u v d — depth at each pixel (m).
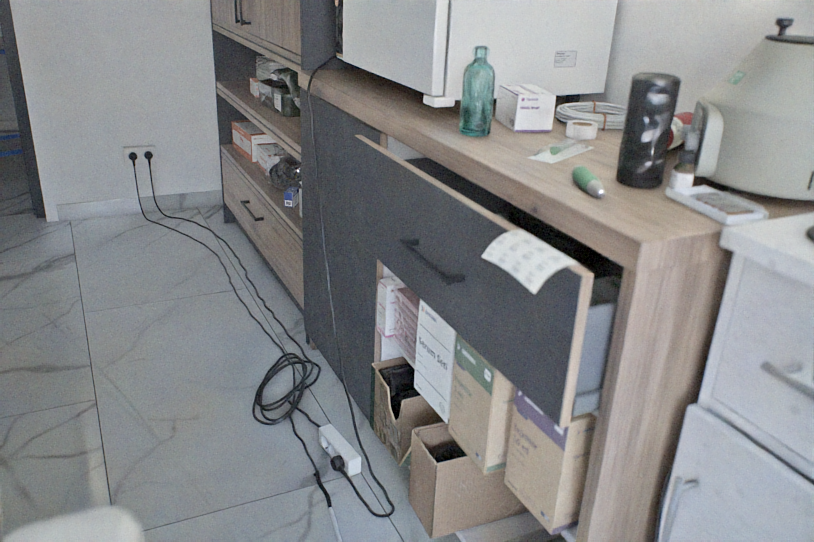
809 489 0.878
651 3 1.552
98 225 3.435
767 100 1.050
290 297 2.799
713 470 1.007
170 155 3.577
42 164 3.345
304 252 2.300
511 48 1.550
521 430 1.228
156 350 2.406
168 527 1.681
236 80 3.288
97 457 1.898
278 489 1.814
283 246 2.597
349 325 2.002
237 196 3.188
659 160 1.114
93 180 3.467
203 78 3.504
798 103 1.029
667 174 1.217
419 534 1.693
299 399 2.143
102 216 3.543
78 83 3.280
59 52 3.201
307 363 2.369
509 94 1.483
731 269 0.955
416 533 1.695
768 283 0.907
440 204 1.268
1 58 5.123
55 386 2.190
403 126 1.501
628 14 1.617
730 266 1.011
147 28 3.314
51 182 3.391
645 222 0.988
